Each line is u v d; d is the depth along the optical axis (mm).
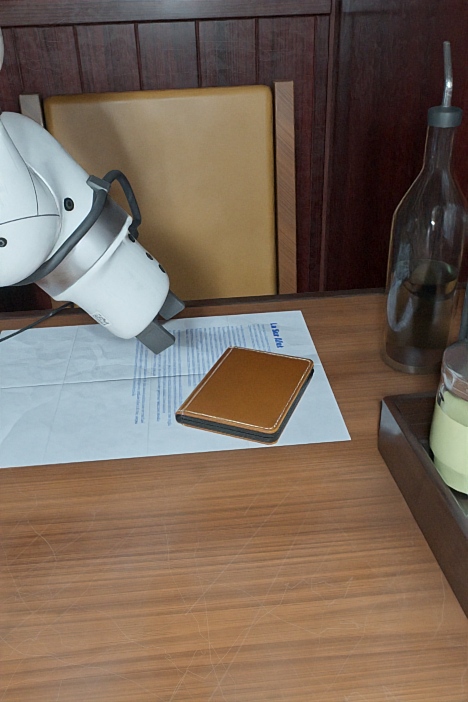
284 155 1033
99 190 407
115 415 501
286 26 1497
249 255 1088
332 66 1556
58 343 603
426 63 971
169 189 1030
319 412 496
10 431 487
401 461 408
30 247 355
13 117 390
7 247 346
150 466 447
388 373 541
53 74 1506
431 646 322
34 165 367
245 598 350
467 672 310
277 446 462
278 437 465
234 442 467
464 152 862
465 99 847
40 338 613
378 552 375
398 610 341
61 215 383
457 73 866
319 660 317
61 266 401
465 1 827
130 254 430
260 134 1014
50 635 334
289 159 1036
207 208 1049
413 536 385
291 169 1043
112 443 470
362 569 365
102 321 430
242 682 309
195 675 313
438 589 351
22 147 371
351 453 453
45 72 1502
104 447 467
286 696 302
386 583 356
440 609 340
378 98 1216
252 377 518
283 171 1042
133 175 1015
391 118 1149
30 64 1491
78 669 317
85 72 1509
